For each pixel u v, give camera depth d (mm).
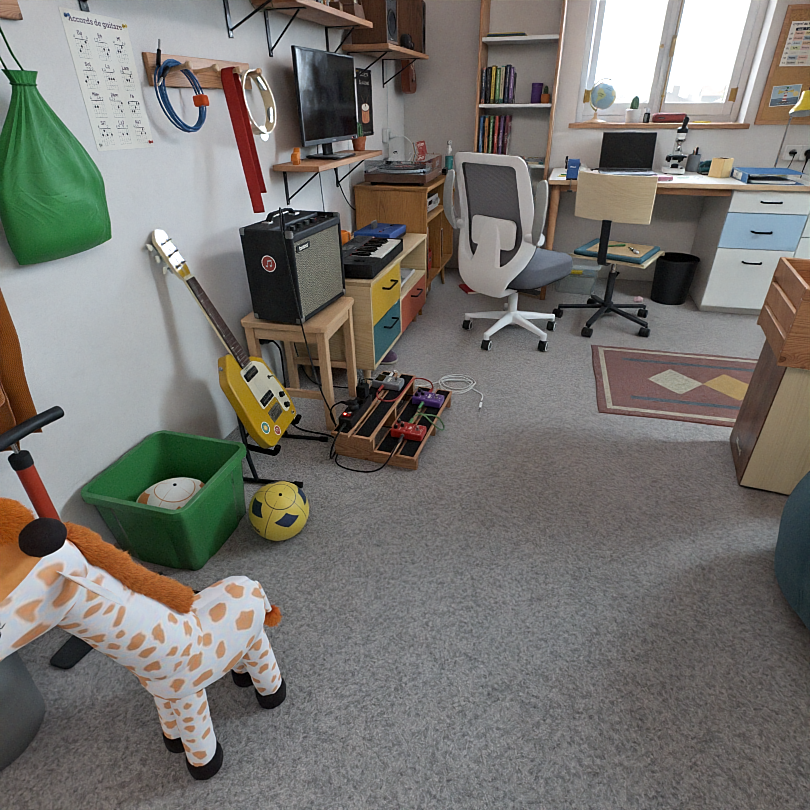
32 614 640
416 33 2960
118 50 1343
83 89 1262
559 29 3144
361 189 2849
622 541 1541
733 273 3011
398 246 2456
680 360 2591
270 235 1684
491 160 2240
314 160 2240
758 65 3020
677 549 1512
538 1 3104
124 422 1527
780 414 1586
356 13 2349
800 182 2814
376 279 2164
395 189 2801
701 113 3327
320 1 1985
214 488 1412
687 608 1337
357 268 2125
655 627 1289
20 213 1084
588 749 1048
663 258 3359
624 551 1507
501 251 2510
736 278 3020
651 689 1154
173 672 865
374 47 2502
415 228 2885
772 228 2850
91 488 1396
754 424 1703
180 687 883
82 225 1208
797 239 2845
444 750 1049
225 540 1546
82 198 1198
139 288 1516
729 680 1170
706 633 1274
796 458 1631
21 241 1102
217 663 924
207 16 1642
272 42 2000
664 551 1506
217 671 932
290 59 2138
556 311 3108
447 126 3598
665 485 1763
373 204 2881
